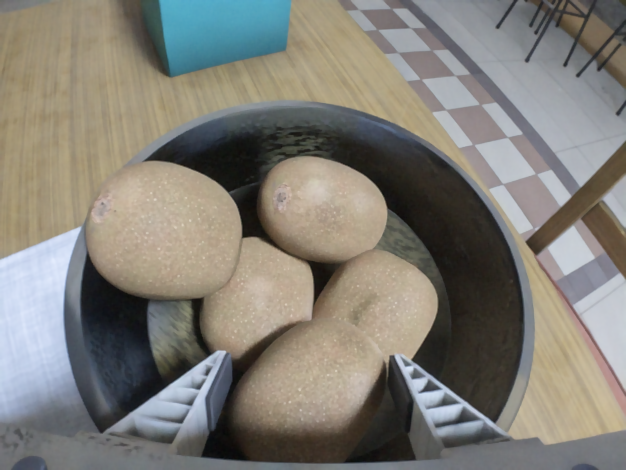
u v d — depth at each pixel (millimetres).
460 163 327
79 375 120
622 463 55
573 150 1587
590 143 1646
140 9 390
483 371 160
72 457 57
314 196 165
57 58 333
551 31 2250
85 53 340
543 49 2066
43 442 59
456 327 190
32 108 295
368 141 211
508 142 1525
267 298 169
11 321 205
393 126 204
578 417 225
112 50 346
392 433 165
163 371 165
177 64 325
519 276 167
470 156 1440
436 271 210
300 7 426
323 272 235
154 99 316
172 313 189
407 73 1657
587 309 1168
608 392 236
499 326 166
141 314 170
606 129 1747
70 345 125
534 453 62
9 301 210
